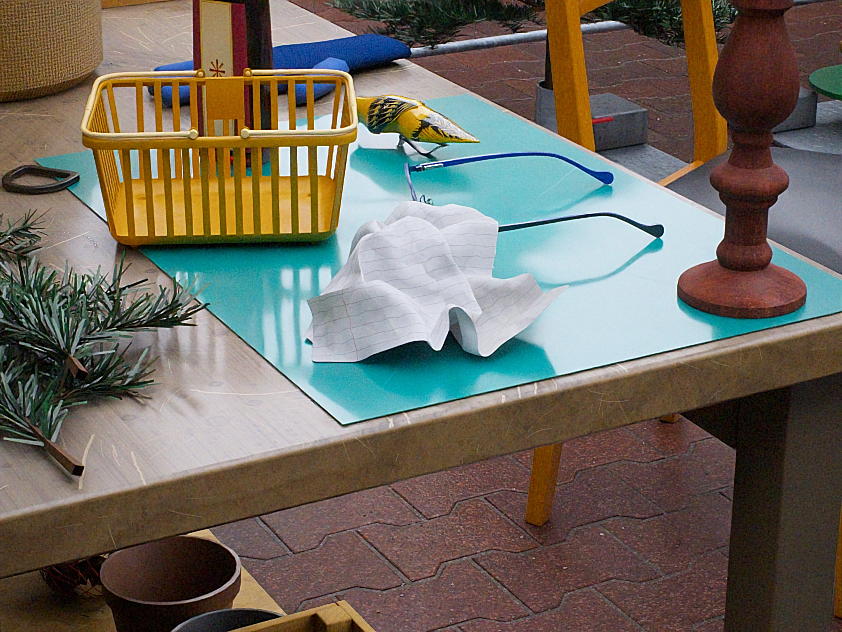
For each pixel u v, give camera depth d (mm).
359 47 1639
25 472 965
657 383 1091
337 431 1008
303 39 1734
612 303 1166
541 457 2650
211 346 1108
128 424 1015
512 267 1220
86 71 1585
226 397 1046
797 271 1216
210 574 1974
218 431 1008
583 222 1296
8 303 1076
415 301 1099
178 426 1013
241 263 1225
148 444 994
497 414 1044
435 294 1118
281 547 2634
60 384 1030
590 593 2526
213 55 1373
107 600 1890
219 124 1390
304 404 1038
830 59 4932
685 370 1098
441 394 1047
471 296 1116
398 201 1333
